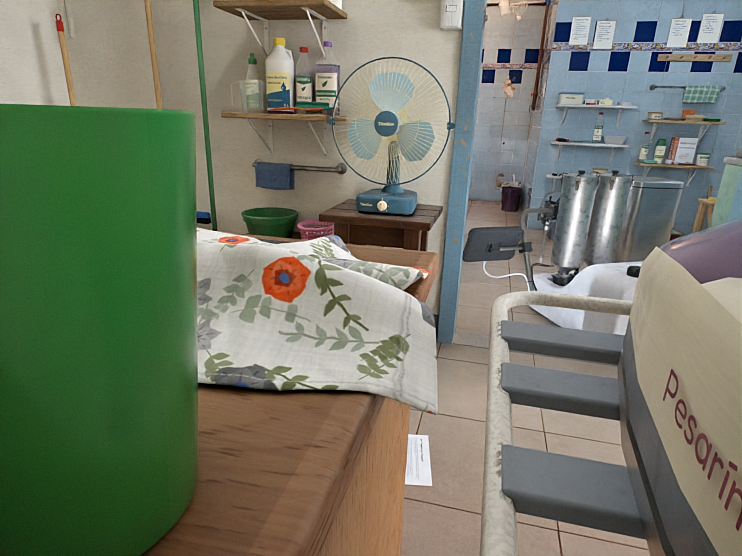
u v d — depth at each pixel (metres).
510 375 0.205
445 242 1.958
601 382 0.202
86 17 2.044
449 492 1.264
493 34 5.317
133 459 0.100
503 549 0.123
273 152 2.025
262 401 0.173
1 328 0.076
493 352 0.229
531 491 0.141
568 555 1.091
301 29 1.843
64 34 1.921
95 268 0.082
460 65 1.735
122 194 0.082
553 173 4.039
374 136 1.666
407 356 0.210
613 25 3.742
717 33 3.597
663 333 0.135
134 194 0.084
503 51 5.346
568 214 2.230
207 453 0.145
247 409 0.168
